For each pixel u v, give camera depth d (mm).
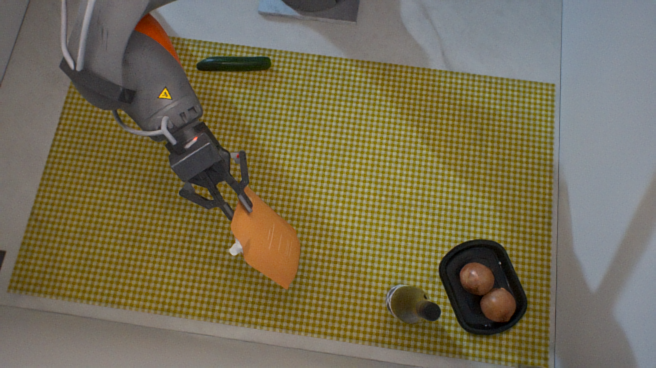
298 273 980
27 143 1055
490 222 1005
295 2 1101
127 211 1014
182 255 990
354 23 1115
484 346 942
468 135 1054
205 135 617
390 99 1077
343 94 1081
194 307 964
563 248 963
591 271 844
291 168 1037
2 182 1033
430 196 1020
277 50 1110
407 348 942
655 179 700
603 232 822
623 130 802
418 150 1046
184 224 1007
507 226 1003
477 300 964
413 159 1041
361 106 1073
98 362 605
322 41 1116
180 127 643
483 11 1134
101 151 1049
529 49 1108
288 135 1056
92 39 537
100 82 560
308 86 1086
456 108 1071
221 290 972
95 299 968
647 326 674
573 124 993
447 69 1096
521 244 993
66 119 1068
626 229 756
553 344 944
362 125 1061
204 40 1117
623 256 754
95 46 540
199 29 1126
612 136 834
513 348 941
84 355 632
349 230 1002
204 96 1081
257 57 1068
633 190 751
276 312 960
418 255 988
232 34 1122
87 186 1029
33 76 1097
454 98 1077
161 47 619
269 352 858
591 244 856
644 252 703
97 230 1004
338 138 1054
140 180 1032
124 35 539
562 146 1032
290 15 1120
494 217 1008
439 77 1090
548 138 1052
